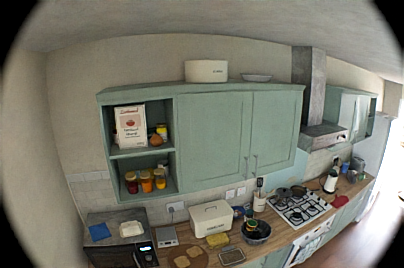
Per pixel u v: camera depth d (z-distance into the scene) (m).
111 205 1.354
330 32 0.716
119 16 0.612
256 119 1.178
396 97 2.336
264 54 1.426
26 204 0.551
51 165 0.952
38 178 0.741
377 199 2.657
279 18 0.686
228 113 1.107
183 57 1.230
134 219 1.247
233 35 1.259
